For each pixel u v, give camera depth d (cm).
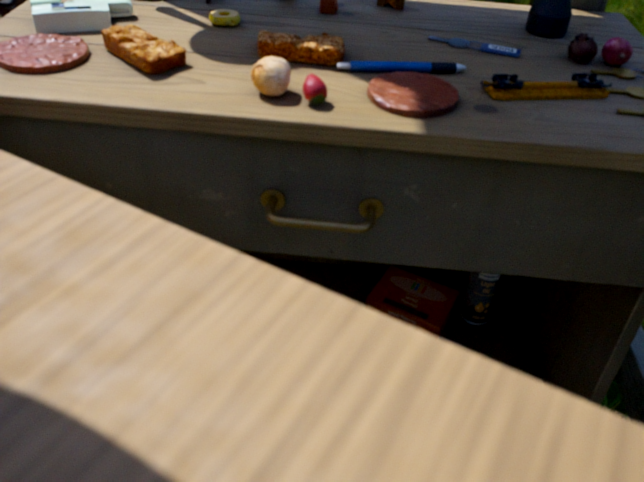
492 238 64.6
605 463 31.9
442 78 66.3
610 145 56.7
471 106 61.3
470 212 62.8
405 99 59.5
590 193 60.6
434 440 32.3
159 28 72.6
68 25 69.4
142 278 40.6
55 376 34.0
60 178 49.1
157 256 42.4
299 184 62.2
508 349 104.1
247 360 35.7
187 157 61.2
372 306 107.4
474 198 61.8
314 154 60.1
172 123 57.5
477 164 59.5
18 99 57.1
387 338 37.8
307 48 65.5
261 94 60.4
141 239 43.8
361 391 34.5
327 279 115.1
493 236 64.4
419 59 70.1
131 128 59.7
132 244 43.3
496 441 32.5
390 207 63.1
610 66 72.1
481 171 59.9
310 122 56.6
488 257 66.1
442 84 63.1
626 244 63.9
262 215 64.8
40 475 29.4
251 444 31.4
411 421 33.1
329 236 65.8
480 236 64.5
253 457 30.9
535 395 35.1
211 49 68.5
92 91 58.6
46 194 47.3
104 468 29.9
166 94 59.1
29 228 43.9
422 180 61.0
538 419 33.8
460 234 64.5
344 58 68.9
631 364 107.6
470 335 106.1
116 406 32.7
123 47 62.6
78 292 39.2
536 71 69.5
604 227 62.8
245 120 56.8
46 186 48.1
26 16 72.9
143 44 64.3
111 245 43.0
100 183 63.7
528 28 79.4
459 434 32.7
